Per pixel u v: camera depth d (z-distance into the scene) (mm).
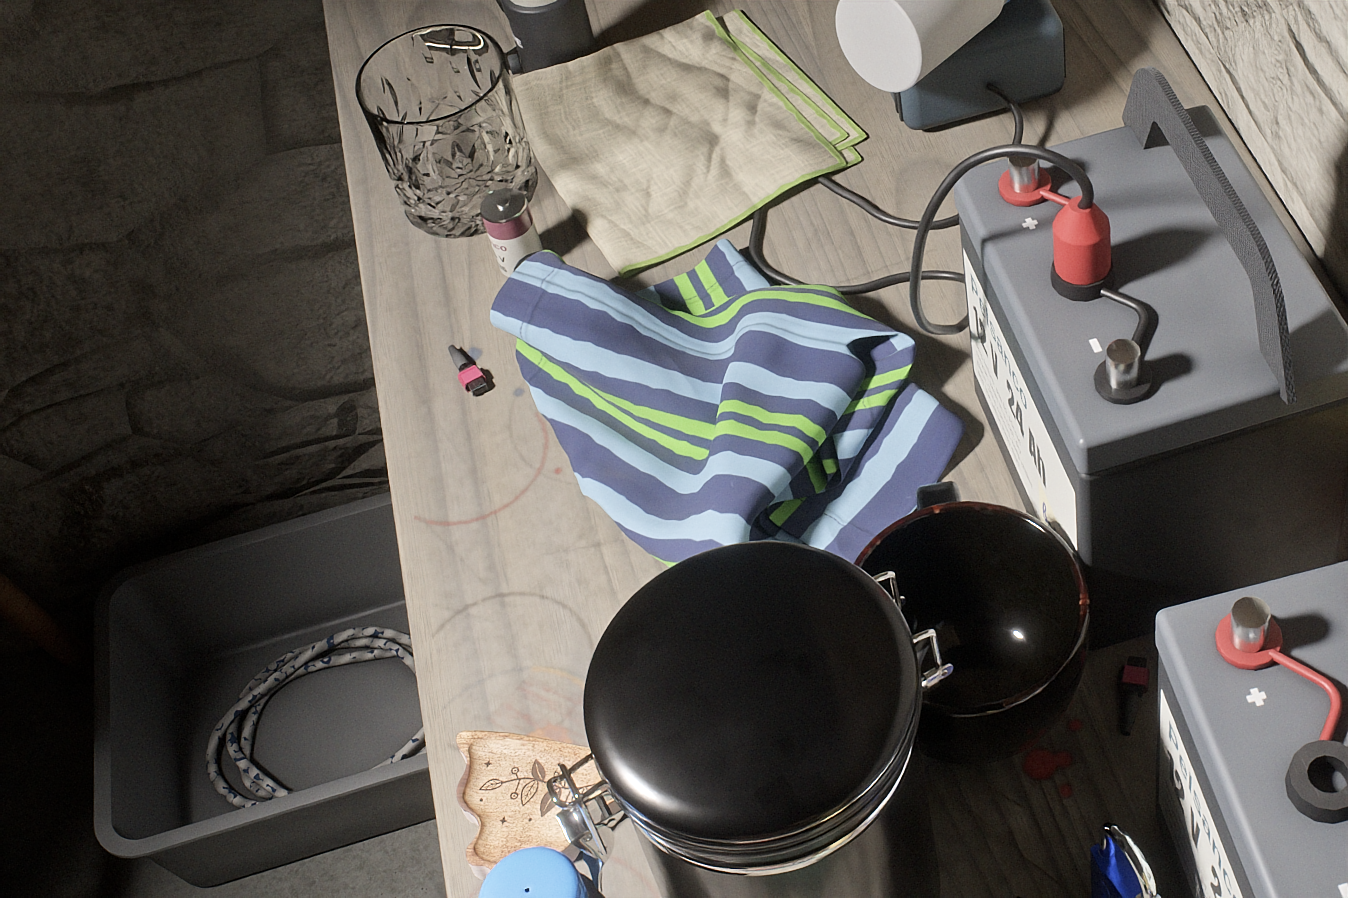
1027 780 835
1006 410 903
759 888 677
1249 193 847
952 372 997
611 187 1107
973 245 875
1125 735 843
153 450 1738
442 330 1050
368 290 1076
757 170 1103
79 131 1484
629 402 975
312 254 1635
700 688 670
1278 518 841
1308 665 684
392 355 1040
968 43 1083
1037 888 801
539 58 1136
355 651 1835
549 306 984
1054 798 828
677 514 924
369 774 1600
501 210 1042
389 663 1823
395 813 1675
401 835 1702
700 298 1045
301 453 1796
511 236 1046
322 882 1677
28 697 1836
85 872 1704
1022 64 1099
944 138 1119
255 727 1788
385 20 1243
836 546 921
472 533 953
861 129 1131
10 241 1536
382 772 1600
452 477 979
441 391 1019
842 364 968
